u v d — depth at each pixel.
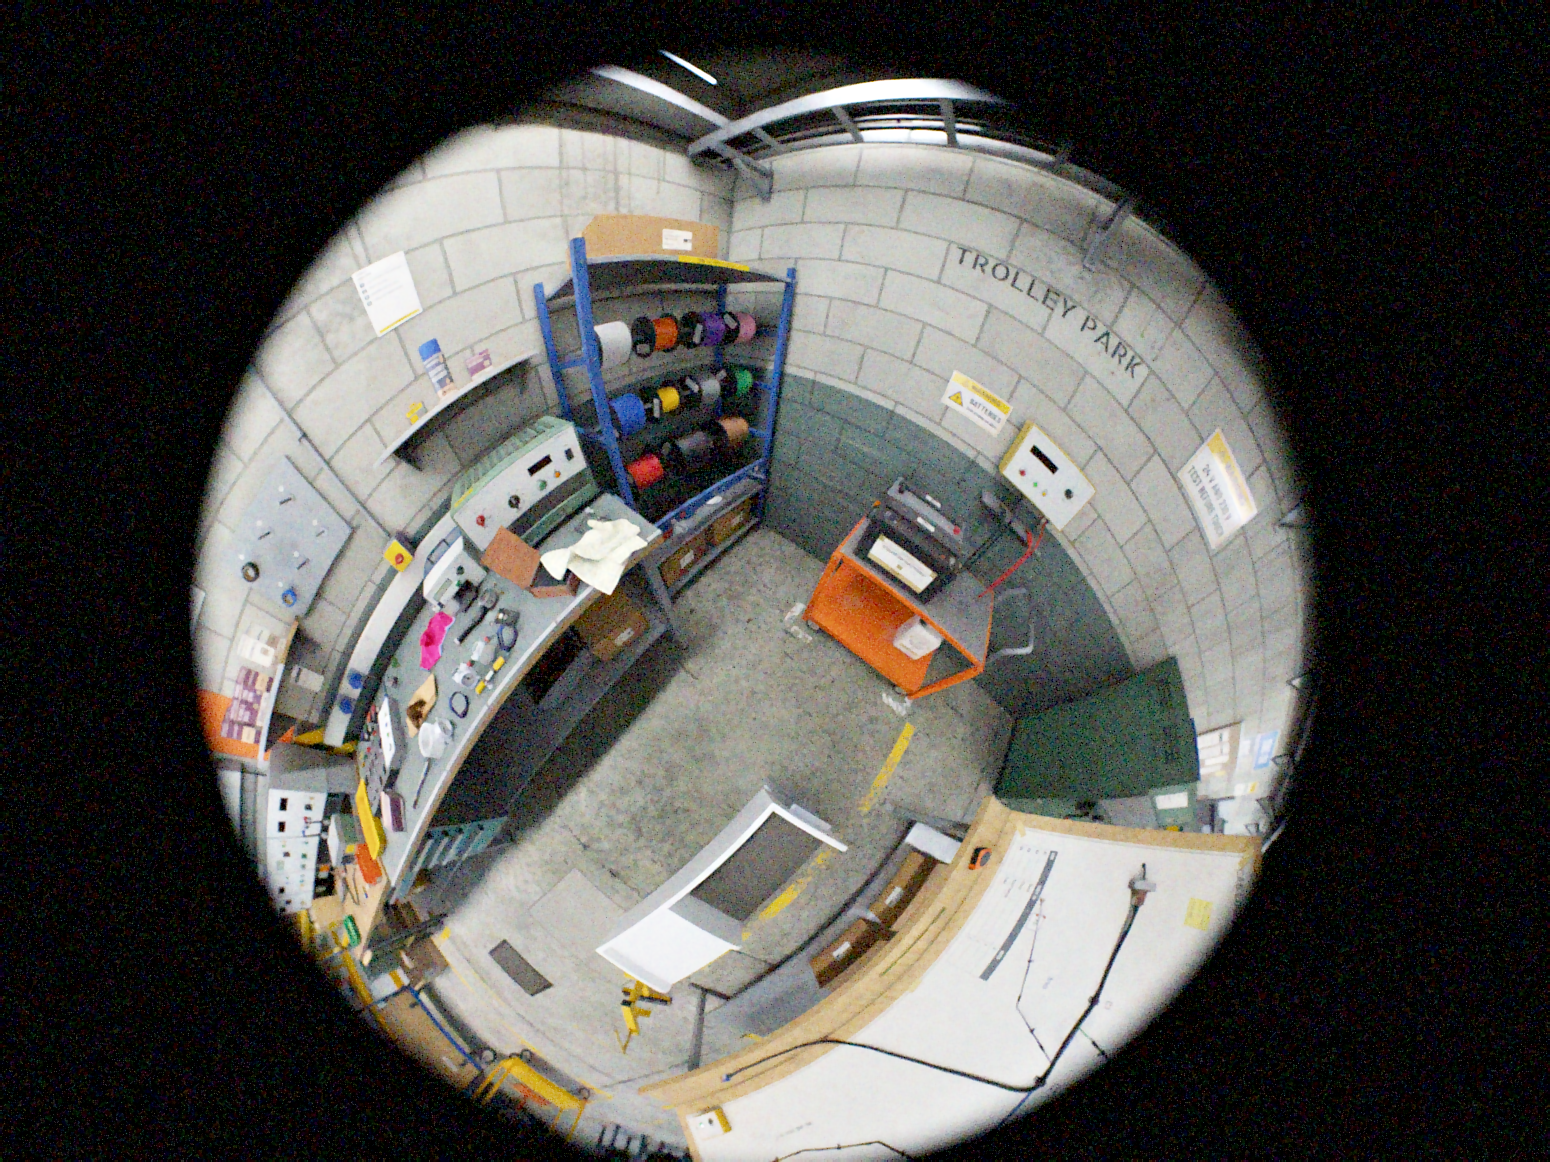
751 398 1.150
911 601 0.874
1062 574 0.627
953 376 0.502
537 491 0.510
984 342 0.310
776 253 0.352
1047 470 0.421
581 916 0.528
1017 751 1.079
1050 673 0.898
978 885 0.291
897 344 0.537
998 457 0.603
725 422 1.093
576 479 0.656
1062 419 0.285
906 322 0.435
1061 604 0.691
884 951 0.227
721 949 0.351
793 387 0.972
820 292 0.481
